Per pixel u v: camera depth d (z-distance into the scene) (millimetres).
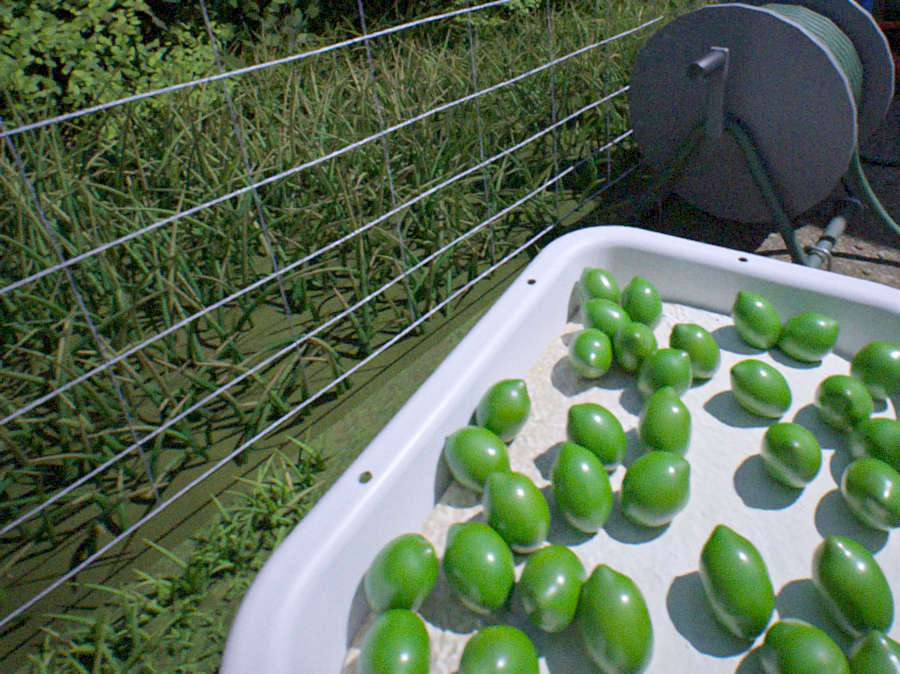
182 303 897
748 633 380
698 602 414
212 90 1388
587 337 596
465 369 561
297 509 596
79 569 508
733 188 916
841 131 783
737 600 380
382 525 454
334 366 706
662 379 547
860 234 968
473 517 481
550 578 390
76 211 987
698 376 585
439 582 442
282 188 1084
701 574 401
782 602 411
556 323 683
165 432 624
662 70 927
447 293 870
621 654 362
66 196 922
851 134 776
